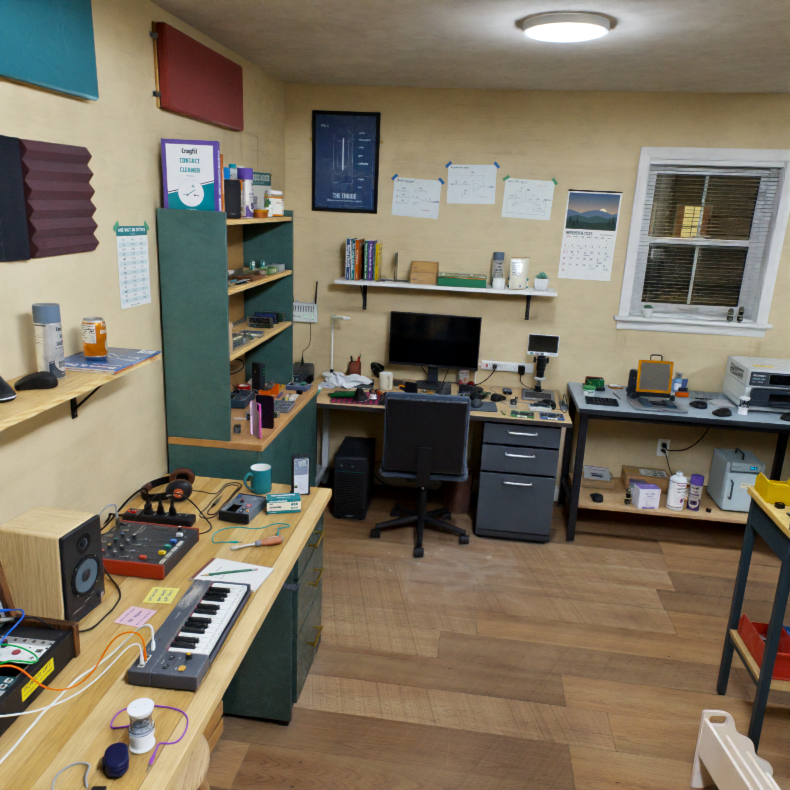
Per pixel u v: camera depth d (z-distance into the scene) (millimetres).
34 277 1940
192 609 1797
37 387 1781
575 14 2351
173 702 1529
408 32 2704
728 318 4032
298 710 2564
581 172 3963
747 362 3879
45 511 1819
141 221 2504
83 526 1756
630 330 4154
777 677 2411
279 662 2408
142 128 2467
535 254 4110
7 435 1880
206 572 2037
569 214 4026
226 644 1728
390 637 3007
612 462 4378
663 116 3838
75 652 1653
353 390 4063
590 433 4347
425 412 3459
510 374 4316
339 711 2567
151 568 1989
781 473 4260
